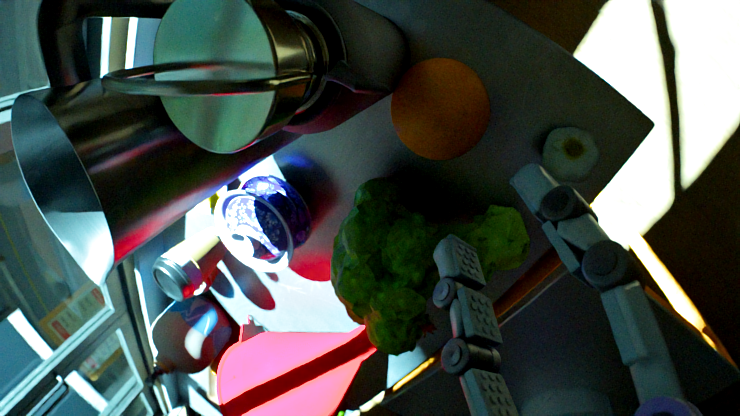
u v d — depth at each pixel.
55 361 0.472
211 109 0.087
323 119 0.134
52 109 0.081
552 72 0.218
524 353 0.356
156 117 0.120
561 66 0.213
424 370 0.451
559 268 0.299
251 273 0.429
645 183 0.956
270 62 0.075
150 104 0.120
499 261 0.241
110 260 0.139
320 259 0.376
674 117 0.822
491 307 0.108
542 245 0.290
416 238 0.199
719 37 0.650
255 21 0.071
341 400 0.356
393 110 0.213
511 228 0.241
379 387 0.490
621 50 0.794
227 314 0.509
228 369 0.353
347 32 0.114
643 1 0.700
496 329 0.100
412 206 0.308
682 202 0.935
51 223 0.125
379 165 0.297
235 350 0.388
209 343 0.446
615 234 1.081
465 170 0.277
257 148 0.202
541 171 0.099
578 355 0.336
